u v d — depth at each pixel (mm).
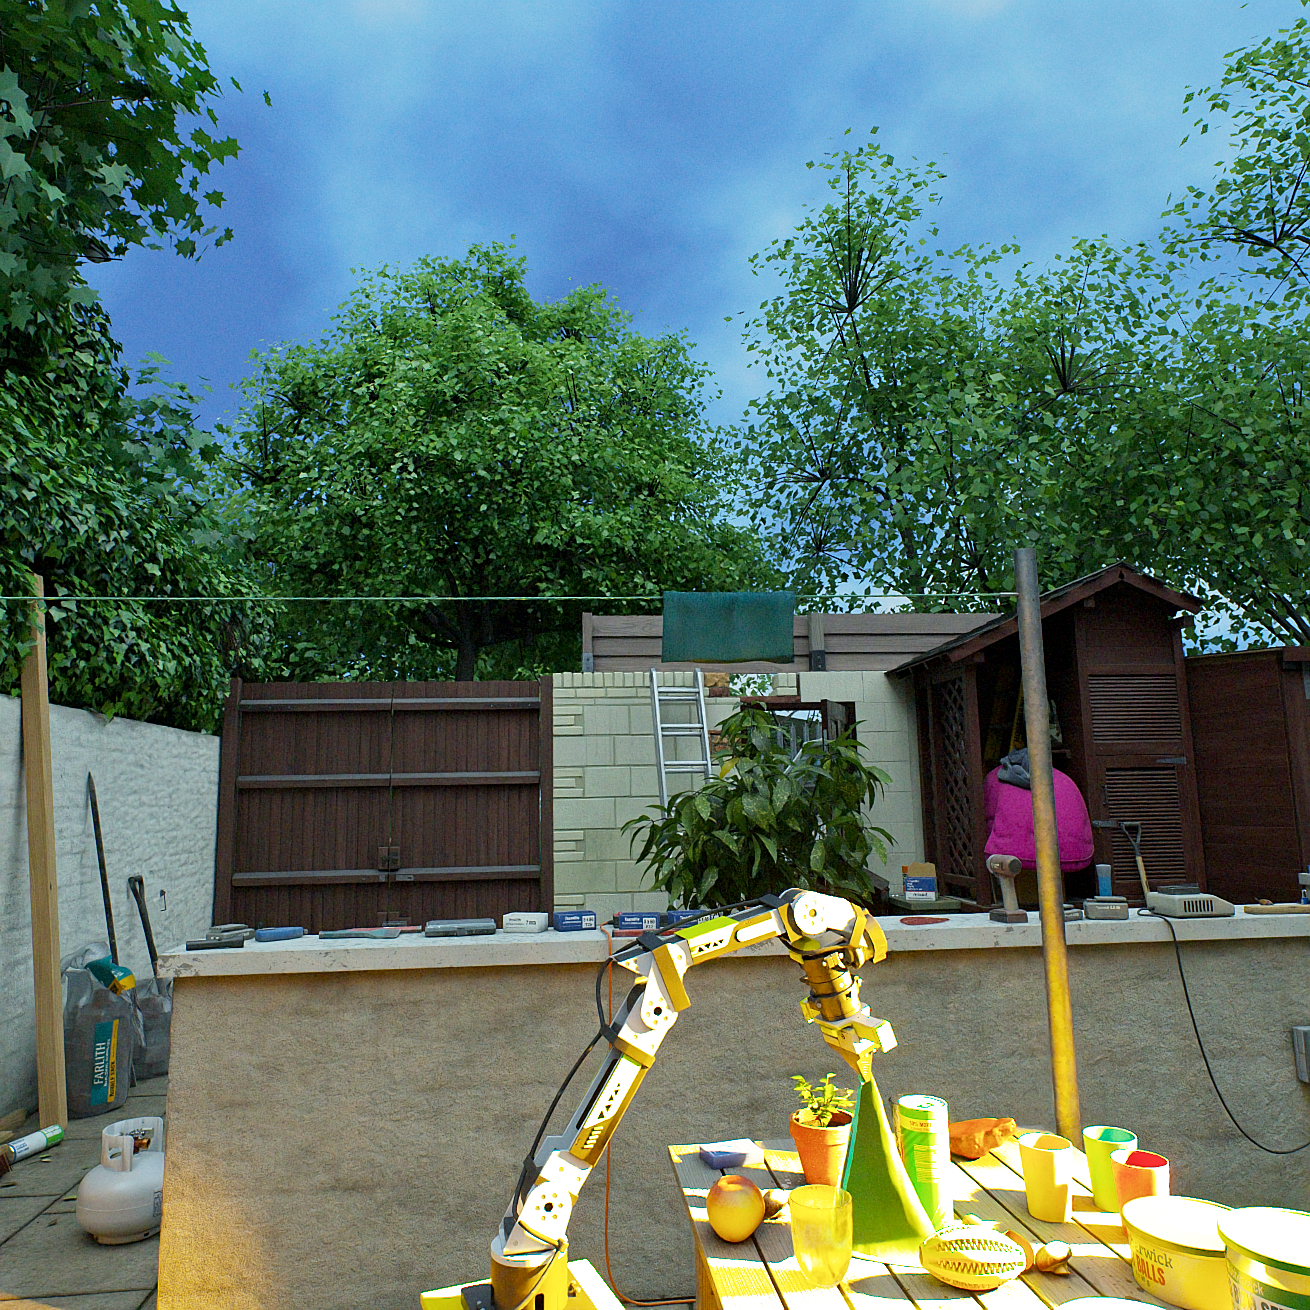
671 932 2765
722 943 1290
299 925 6799
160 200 5180
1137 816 6490
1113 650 6644
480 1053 2683
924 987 2833
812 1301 1197
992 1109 2801
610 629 7401
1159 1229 1210
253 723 6968
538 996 2720
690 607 1846
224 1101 2601
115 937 5210
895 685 7416
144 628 5181
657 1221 2667
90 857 4942
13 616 4057
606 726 7151
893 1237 1314
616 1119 1228
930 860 7156
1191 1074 2873
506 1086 2677
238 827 6856
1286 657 5750
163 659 5454
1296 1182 2859
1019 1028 2840
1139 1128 2834
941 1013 2826
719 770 7187
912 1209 1317
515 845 7023
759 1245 1350
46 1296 2726
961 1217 1433
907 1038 2804
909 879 6662
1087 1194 1500
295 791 6927
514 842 7026
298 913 6803
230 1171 2575
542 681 7154
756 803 4324
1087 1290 1211
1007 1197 1494
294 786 6881
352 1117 2625
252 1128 2596
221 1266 2543
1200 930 2906
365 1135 2621
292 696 7017
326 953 2649
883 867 7202
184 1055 2607
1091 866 6425
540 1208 1190
